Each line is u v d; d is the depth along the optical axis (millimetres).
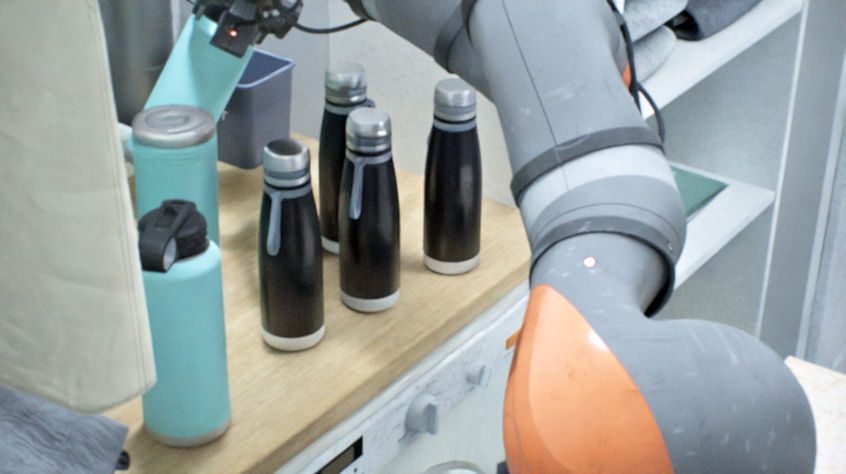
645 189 1222
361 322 1757
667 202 1230
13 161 1119
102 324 1147
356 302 1767
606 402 1082
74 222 1109
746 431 1081
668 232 1221
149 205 1625
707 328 1134
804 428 1114
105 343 1155
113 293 1136
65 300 1148
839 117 2431
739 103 2477
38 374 1220
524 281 1944
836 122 2425
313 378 1654
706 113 2522
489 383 1947
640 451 1069
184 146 1587
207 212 1643
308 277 1654
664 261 1221
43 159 1096
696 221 2409
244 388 1636
